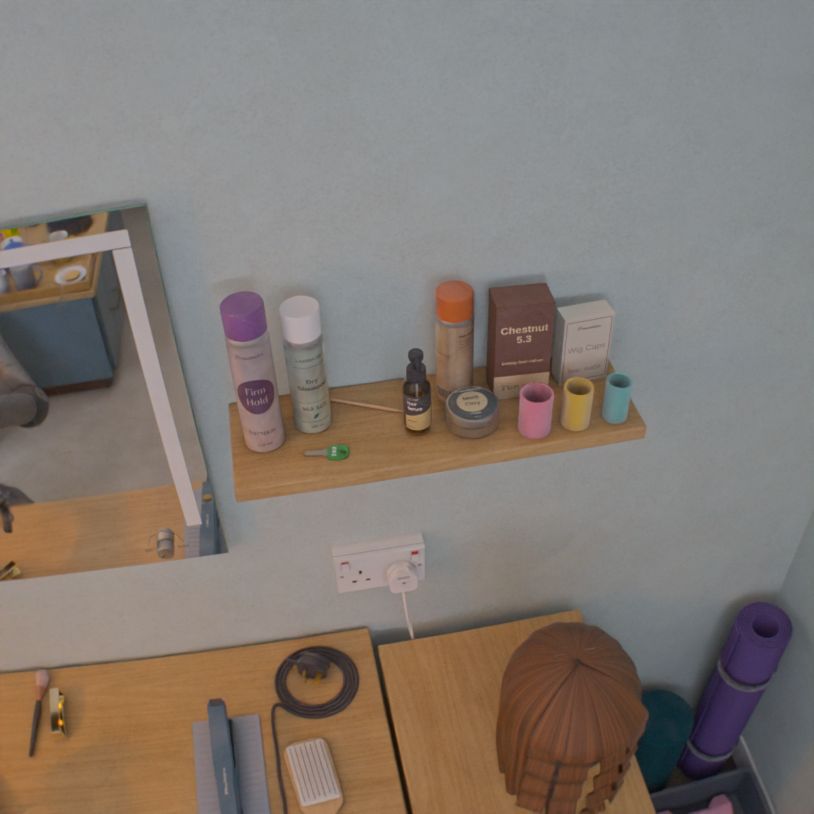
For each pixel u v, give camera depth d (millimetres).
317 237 1092
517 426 1173
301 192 1049
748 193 1161
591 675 1086
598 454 1434
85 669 1524
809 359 1390
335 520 1418
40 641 1491
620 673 1094
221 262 1088
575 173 1098
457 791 1344
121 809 1317
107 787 1346
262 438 1132
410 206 1088
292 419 1196
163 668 1529
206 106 957
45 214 998
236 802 1280
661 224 1170
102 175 983
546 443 1148
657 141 1087
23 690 1484
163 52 906
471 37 961
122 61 903
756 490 1583
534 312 1127
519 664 1130
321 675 1492
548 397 1147
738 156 1121
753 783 1932
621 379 1161
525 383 1200
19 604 1419
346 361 1221
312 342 1084
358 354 1218
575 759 1049
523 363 1178
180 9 880
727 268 1238
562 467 1437
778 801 1882
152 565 1411
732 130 1094
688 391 1382
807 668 1730
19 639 1478
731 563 1720
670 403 1391
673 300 1258
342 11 916
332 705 1466
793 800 1808
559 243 1162
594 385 1229
